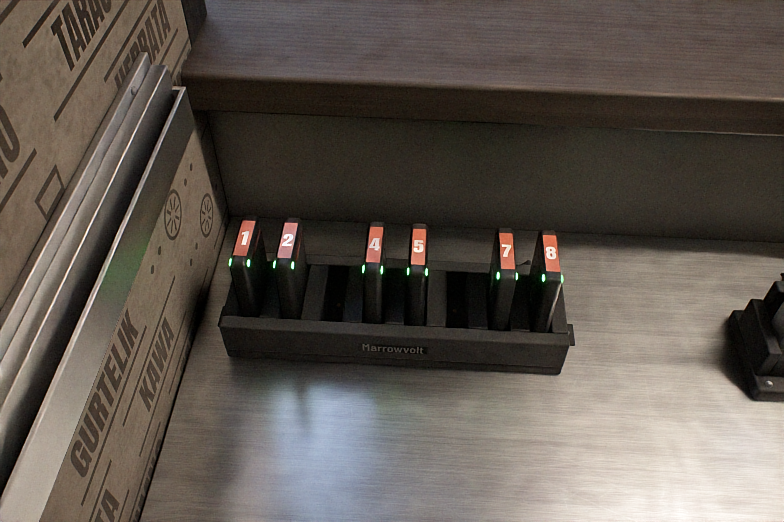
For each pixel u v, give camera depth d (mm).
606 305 699
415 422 612
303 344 632
